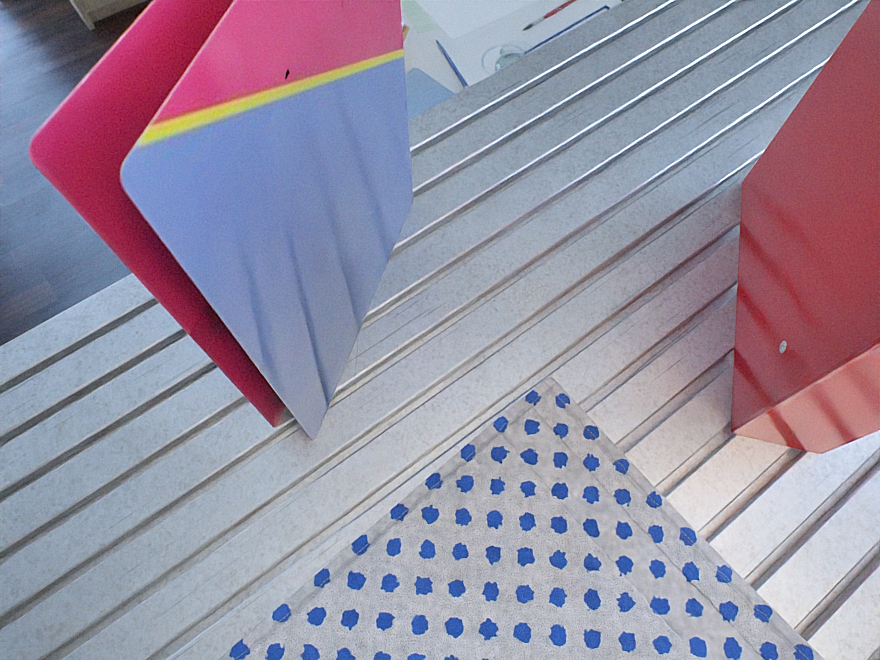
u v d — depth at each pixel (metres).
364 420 0.473
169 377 0.487
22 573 0.424
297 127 0.288
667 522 0.439
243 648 0.403
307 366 0.400
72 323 0.508
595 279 0.543
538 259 0.548
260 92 0.247
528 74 0.635
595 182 0.575
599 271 0.547
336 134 0.338
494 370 0.492
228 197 0.245
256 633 0.407
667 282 0.542
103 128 0.210
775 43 0.658
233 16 0.215
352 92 0.344
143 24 0.212
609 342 0.503
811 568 0.429
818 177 0.421
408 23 1.157
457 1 1.182
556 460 0.458
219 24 0.208
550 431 0.468
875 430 0.403
